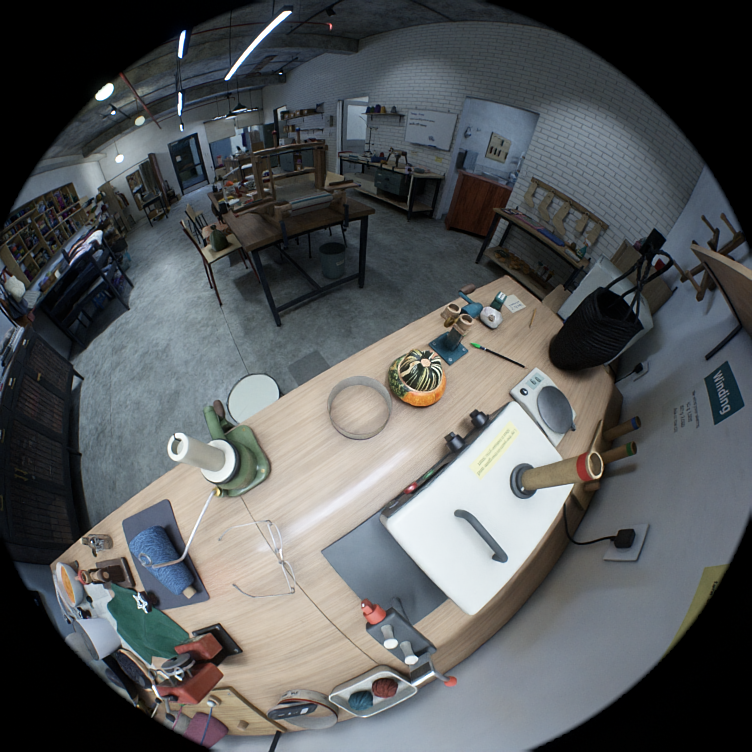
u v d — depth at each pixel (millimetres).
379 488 395
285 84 2228
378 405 474
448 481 298
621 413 507
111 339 1510
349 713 125
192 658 113
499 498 286
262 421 438
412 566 316
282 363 1496
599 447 432
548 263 1981
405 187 2433
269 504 363
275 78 1901
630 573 124
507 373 539
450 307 434
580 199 1190
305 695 142
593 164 798
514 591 289
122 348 1464
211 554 296
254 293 1827
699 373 178
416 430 453
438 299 1920
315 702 127
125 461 1013
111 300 1837
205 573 272
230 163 3129
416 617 265
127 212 3334
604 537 235
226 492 337
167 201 3795
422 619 272
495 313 576
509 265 2065
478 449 322
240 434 400
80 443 947
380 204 3069
